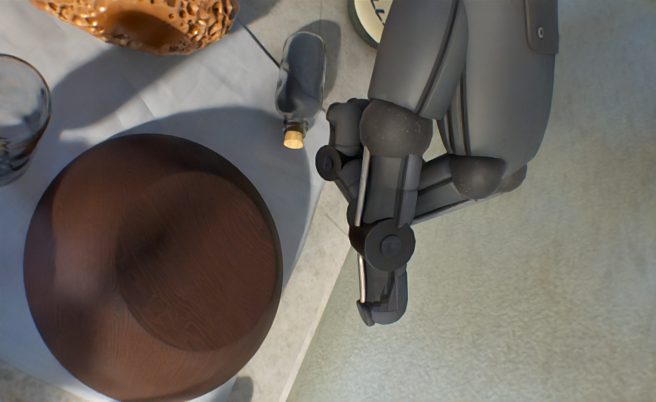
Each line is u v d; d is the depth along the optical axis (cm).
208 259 23.4
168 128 28.5
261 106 34.8
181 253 22.3
